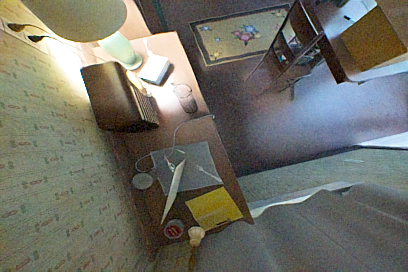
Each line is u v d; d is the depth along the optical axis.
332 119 1.525
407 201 0.483
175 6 1.632
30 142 0.295
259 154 1.489
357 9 0.809
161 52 0.614
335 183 0.799
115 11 0.346
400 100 1.546
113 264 0.365
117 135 0.541
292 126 1.516
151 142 0.580
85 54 0.544
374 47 0.684
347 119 1.525
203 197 0.561
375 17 0.640
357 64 0.776
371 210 0.456
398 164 0.876
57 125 0.365
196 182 0.566
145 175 0.542
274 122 1.519
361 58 0.749
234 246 0.446
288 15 0.722
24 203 0.251
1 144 0.252
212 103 1.535
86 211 0.351
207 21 1.603
